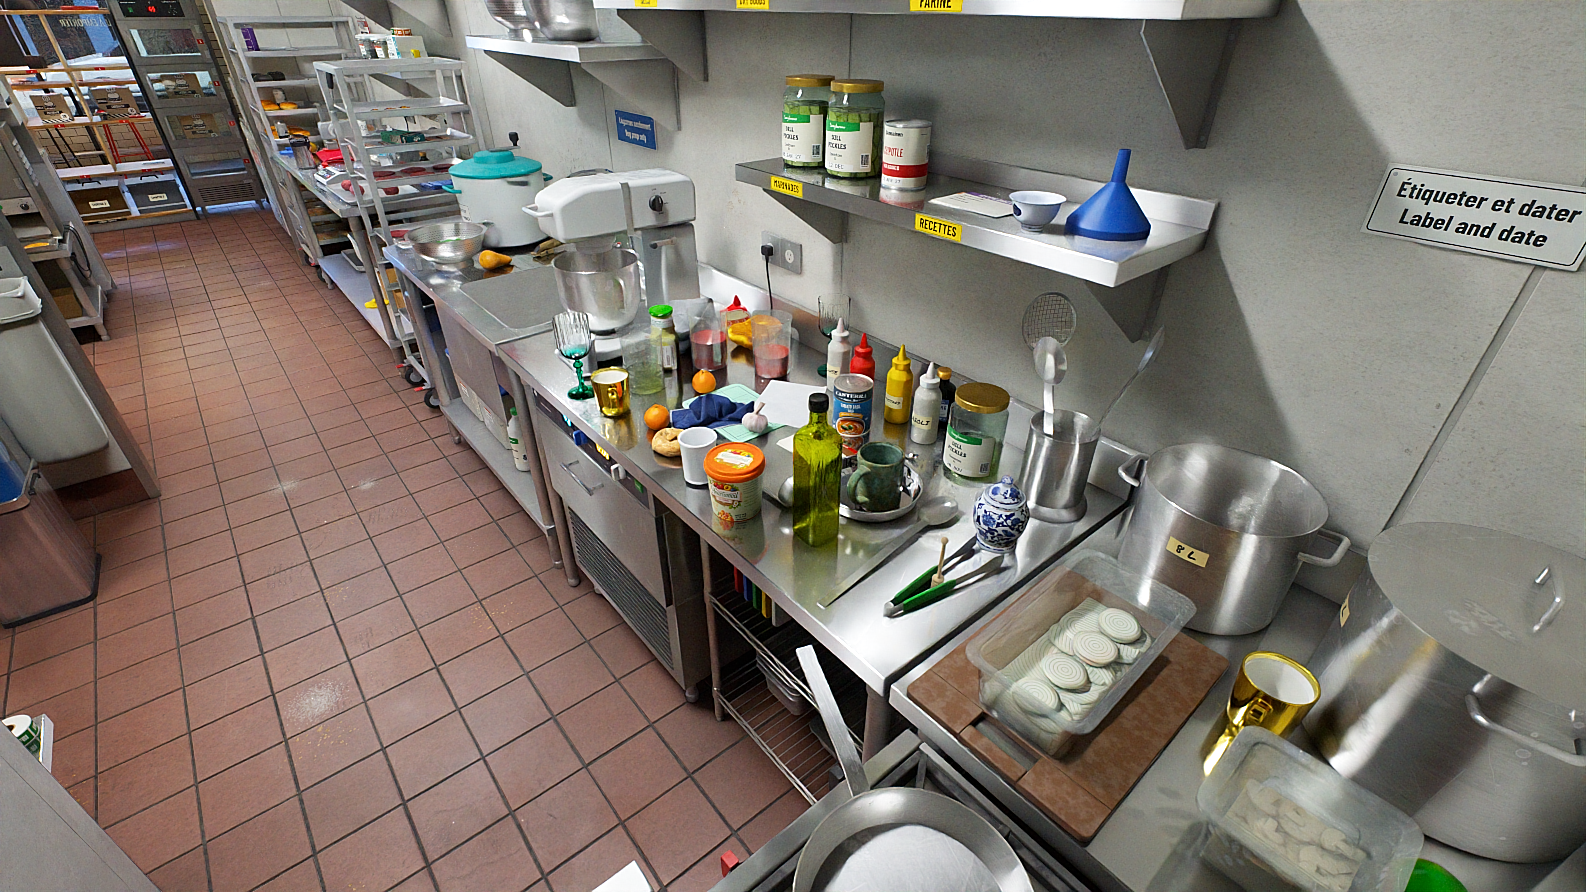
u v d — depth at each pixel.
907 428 1.613
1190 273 1.170
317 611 2.360
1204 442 1.249
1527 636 0.743
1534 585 0.806
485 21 2.985
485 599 2.409
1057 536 1.289
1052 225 1.132
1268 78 1.001
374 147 2.924
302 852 1.693
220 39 4.607
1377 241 0.970
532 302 2.607
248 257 5.581
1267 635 1.089
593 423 1.629
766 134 1.862
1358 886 0.781
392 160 4.078
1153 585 1.111
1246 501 1.189
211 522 2.759
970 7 1.008
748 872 0.825
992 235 1.110
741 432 1.591
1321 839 0.762
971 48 1.333
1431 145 0.896
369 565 2.552
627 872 0.545
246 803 1.797
